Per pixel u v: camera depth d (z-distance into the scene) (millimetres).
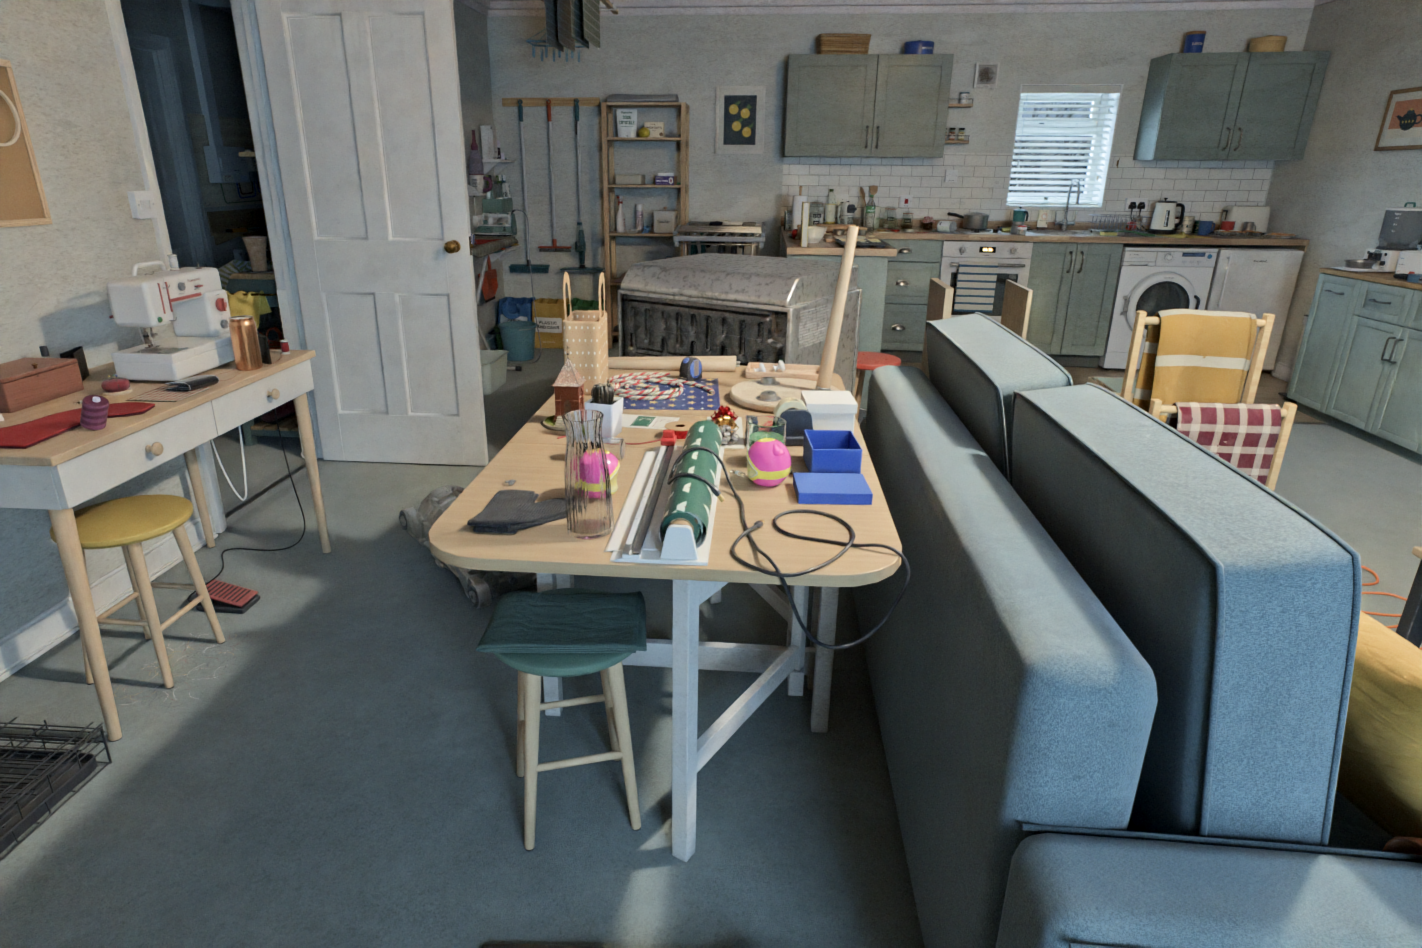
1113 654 948
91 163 2513
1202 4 5512
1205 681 926
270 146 3488
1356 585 863
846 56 5539
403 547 3052
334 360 3762
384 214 3505
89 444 1843
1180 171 5886
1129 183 5943
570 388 1945
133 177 2681
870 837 1740
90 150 2508
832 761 1964
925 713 1452
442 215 3484
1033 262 5625
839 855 1694
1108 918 852
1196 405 2564
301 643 2434
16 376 2063
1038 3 5574
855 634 2501
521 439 1873
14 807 1705
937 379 2195
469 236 3521
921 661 1503
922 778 1455
